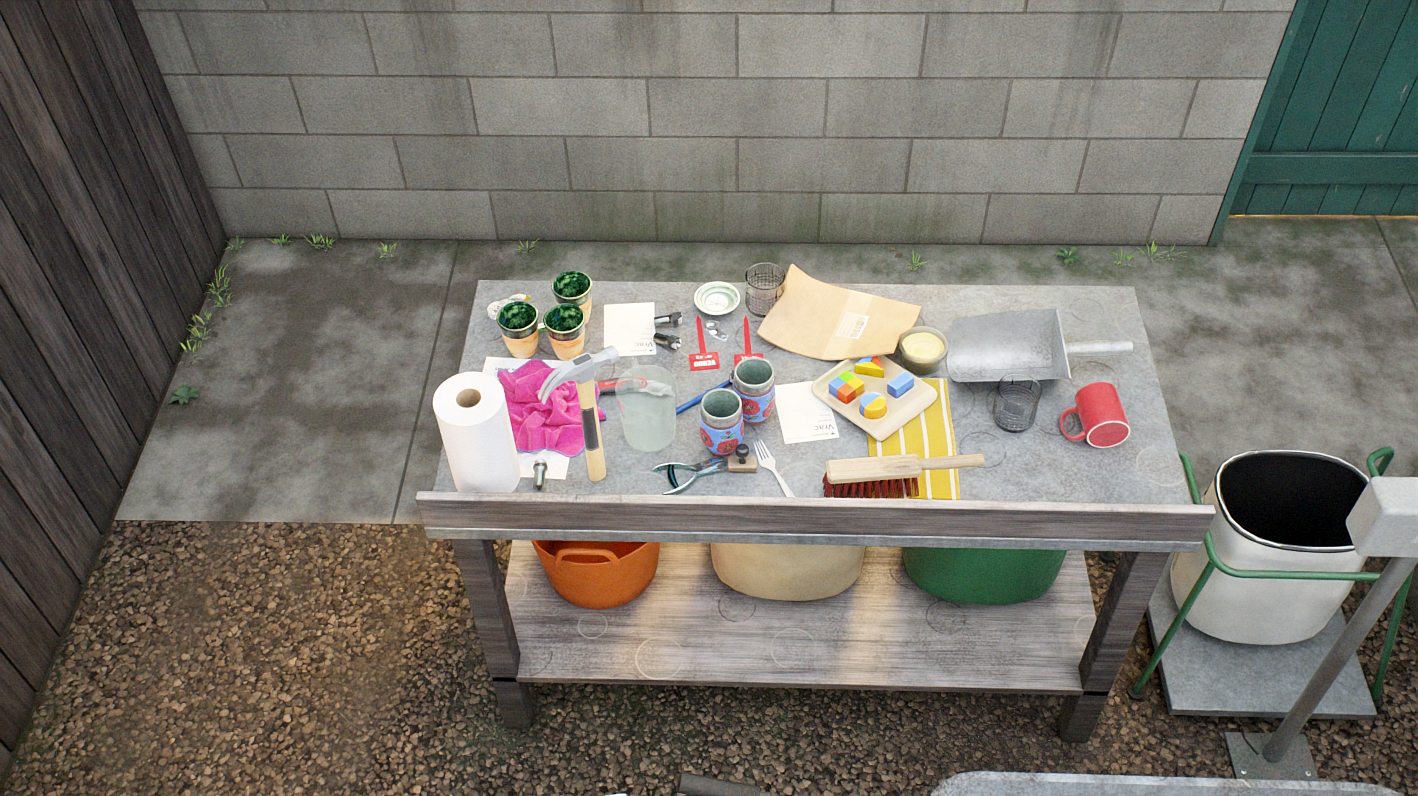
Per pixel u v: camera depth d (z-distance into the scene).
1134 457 2.452
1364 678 2.981
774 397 2.479
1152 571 2.449
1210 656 3.024
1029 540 2.336
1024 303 2.728
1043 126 3.751
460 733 3.030
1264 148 3.948
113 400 3.465
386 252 4.133
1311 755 2.946
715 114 3.758
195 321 3.944
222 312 3.968
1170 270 4.006
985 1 3.453
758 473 2.444
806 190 3.959
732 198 3.993
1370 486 2.254
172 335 3.808
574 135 3.832
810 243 4.125
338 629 3.221
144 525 3.444
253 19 3.575
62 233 3.203
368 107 3.784
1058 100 3.682
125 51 3.511
